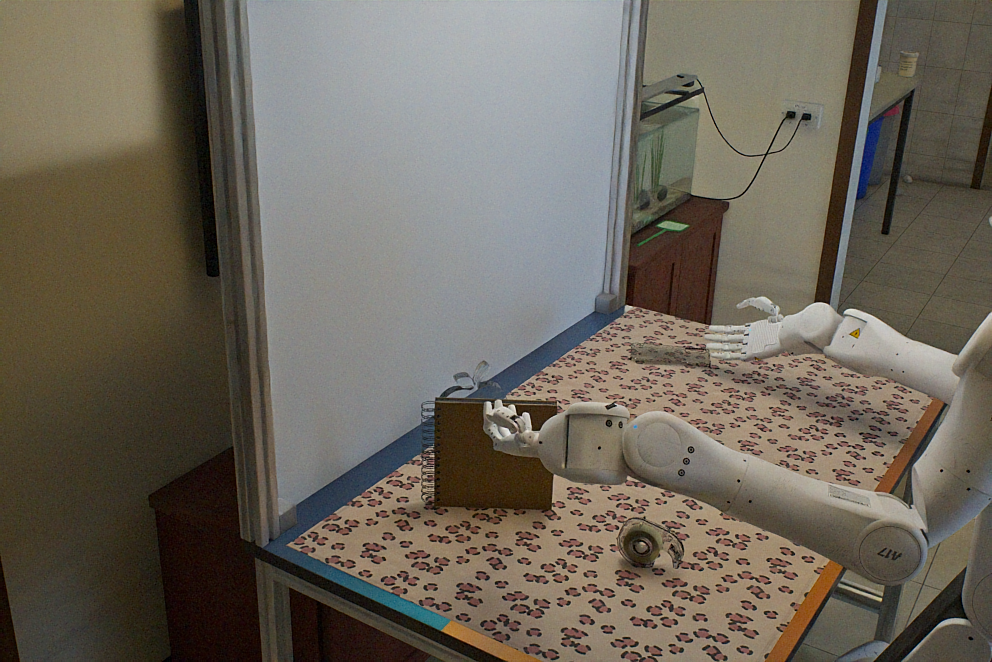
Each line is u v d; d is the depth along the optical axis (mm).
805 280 3530
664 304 3265
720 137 3519
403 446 1957
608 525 1744
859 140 3338
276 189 1560
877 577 1315
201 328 2260
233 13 1373
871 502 1330
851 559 1319
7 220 1809
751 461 1344
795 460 1946
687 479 1323
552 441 1401
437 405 1706
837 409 2130
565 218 2321
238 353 1553
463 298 2054
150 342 2147
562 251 2346
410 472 1875
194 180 2149
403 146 1786
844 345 1979
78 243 1943
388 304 1857
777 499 1323
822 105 3301
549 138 2182
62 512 2053
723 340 2225
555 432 1399
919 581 2860
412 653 2385
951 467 1278
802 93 3338
